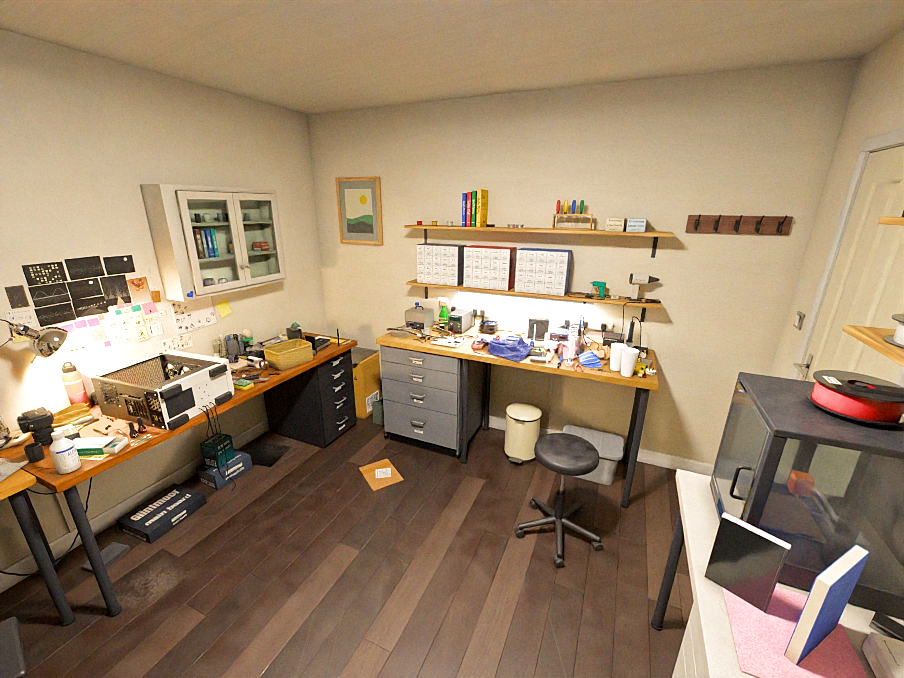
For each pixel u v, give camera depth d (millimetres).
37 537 1593
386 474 2726
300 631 1719
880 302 1494
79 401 1989
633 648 1662
